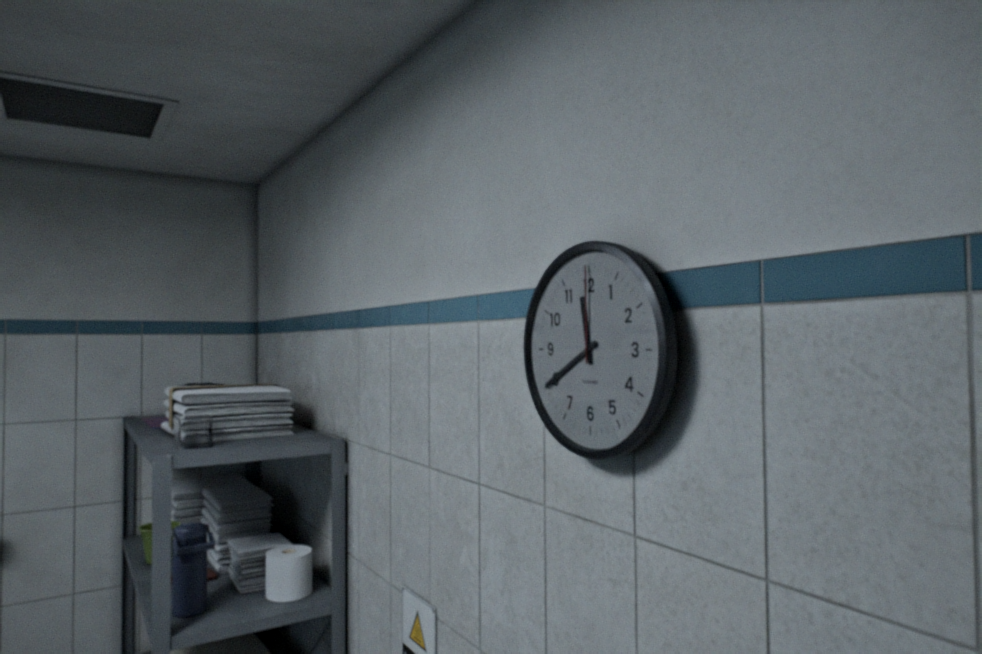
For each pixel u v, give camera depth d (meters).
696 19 0.814
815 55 0.684
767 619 0.725
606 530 0.940
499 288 1.178
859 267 0.644
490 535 1.194
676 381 0.835
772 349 0.723
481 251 1.230
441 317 1.359
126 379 2.419
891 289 0.619
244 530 2.029
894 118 0.618
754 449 0.739
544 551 1.060
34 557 2.258
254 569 1.851
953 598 0.573
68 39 1.397
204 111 1.835
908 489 0.605
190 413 1.779
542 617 1.062
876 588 0.627
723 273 0.777
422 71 1.444
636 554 0.892
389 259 1.580
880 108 0.629
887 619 0.620
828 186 0.671
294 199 2.247
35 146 2.146
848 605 0.649
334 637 1.754
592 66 0.975
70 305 2.335
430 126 1.409
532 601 1.085
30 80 1.599
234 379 2.617
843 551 0.654
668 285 0.848
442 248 1.358
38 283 2.287
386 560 1.576
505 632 1.150
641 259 0.851
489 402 1.203
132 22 1.326
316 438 1.840
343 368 1.834
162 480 1.550
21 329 2.258
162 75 1.587
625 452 0.861
